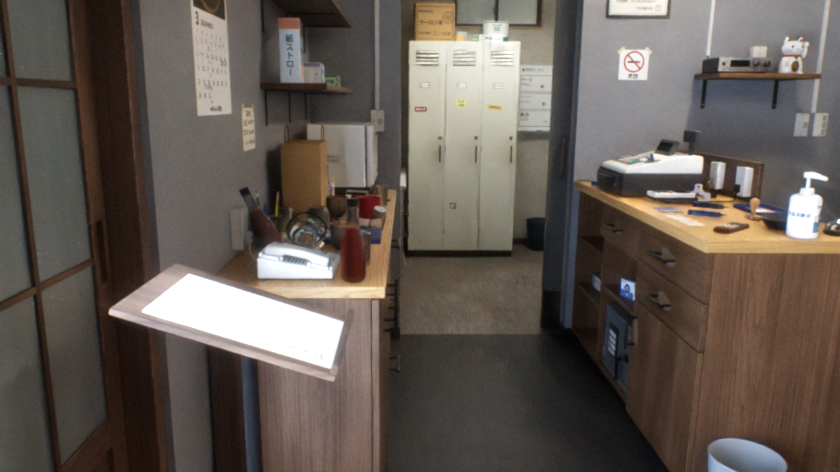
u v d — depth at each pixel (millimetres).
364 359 1583
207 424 1590
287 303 1176
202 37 1535
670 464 2149
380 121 3282
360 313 1558
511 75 5107
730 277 1901
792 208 1913
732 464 2002
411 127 5177
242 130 1919
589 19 3209
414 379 3006
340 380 1593
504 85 5122
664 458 2199
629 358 2546
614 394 2867
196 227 1501
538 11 5556
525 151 5753
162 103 1288
